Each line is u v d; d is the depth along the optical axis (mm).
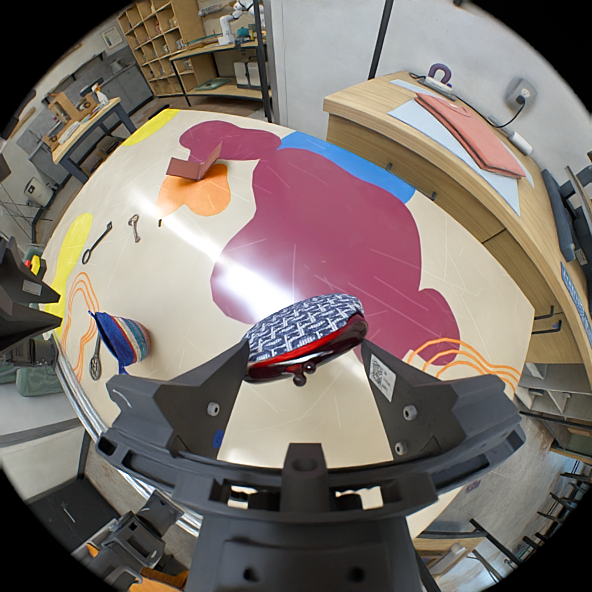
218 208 308
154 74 1142
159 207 313
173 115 404
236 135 355
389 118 260
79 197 344
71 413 628
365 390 252
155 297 276
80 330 260
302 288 280
